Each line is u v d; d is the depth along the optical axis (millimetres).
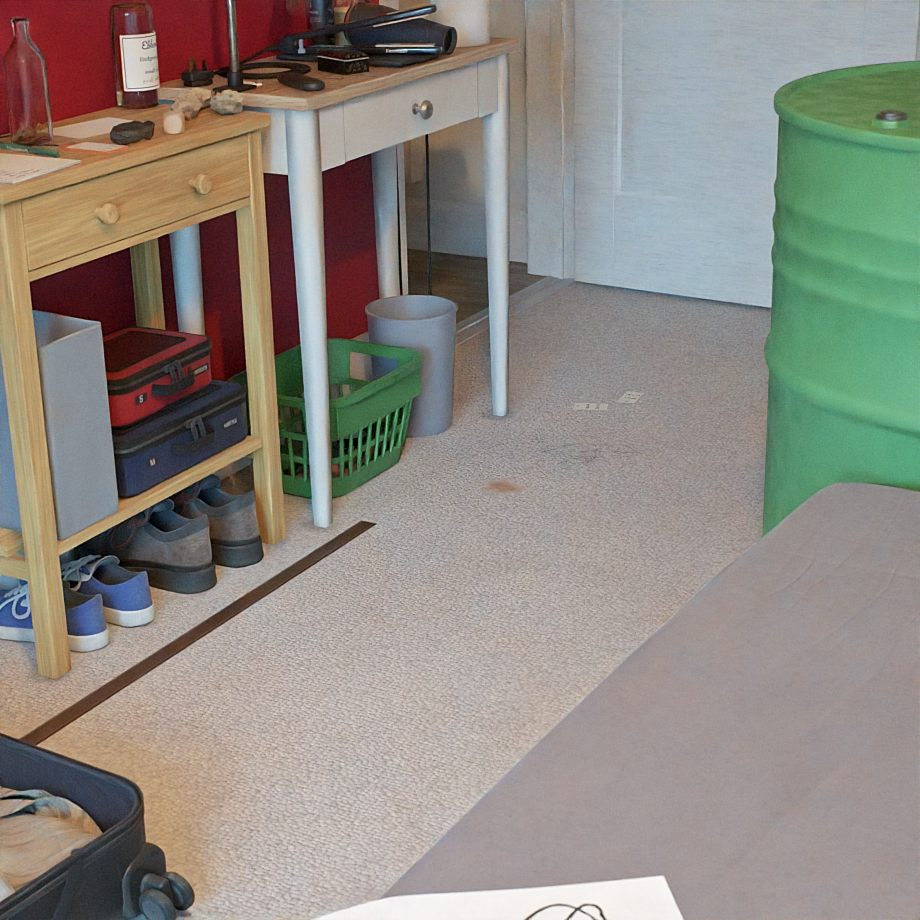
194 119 2899
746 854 1305
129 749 2521
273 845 2288
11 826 2169
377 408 3377
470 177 4961
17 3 2832
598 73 4487
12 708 2639
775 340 2167
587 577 3021
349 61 3149
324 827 2325
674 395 3879
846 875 1278
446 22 3434
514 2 4729
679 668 1567
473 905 1247
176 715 2609
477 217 4969
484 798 1372
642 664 1570
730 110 4338
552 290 4662
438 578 3030
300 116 2980
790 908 1243
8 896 1948
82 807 2226
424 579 3028
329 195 3672
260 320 3030
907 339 1947
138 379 2865
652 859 1301
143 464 2853
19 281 2516
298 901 2174
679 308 4495
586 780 1399
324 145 3044
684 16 4325
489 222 3640
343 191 3715
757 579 1733
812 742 1451
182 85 3091
